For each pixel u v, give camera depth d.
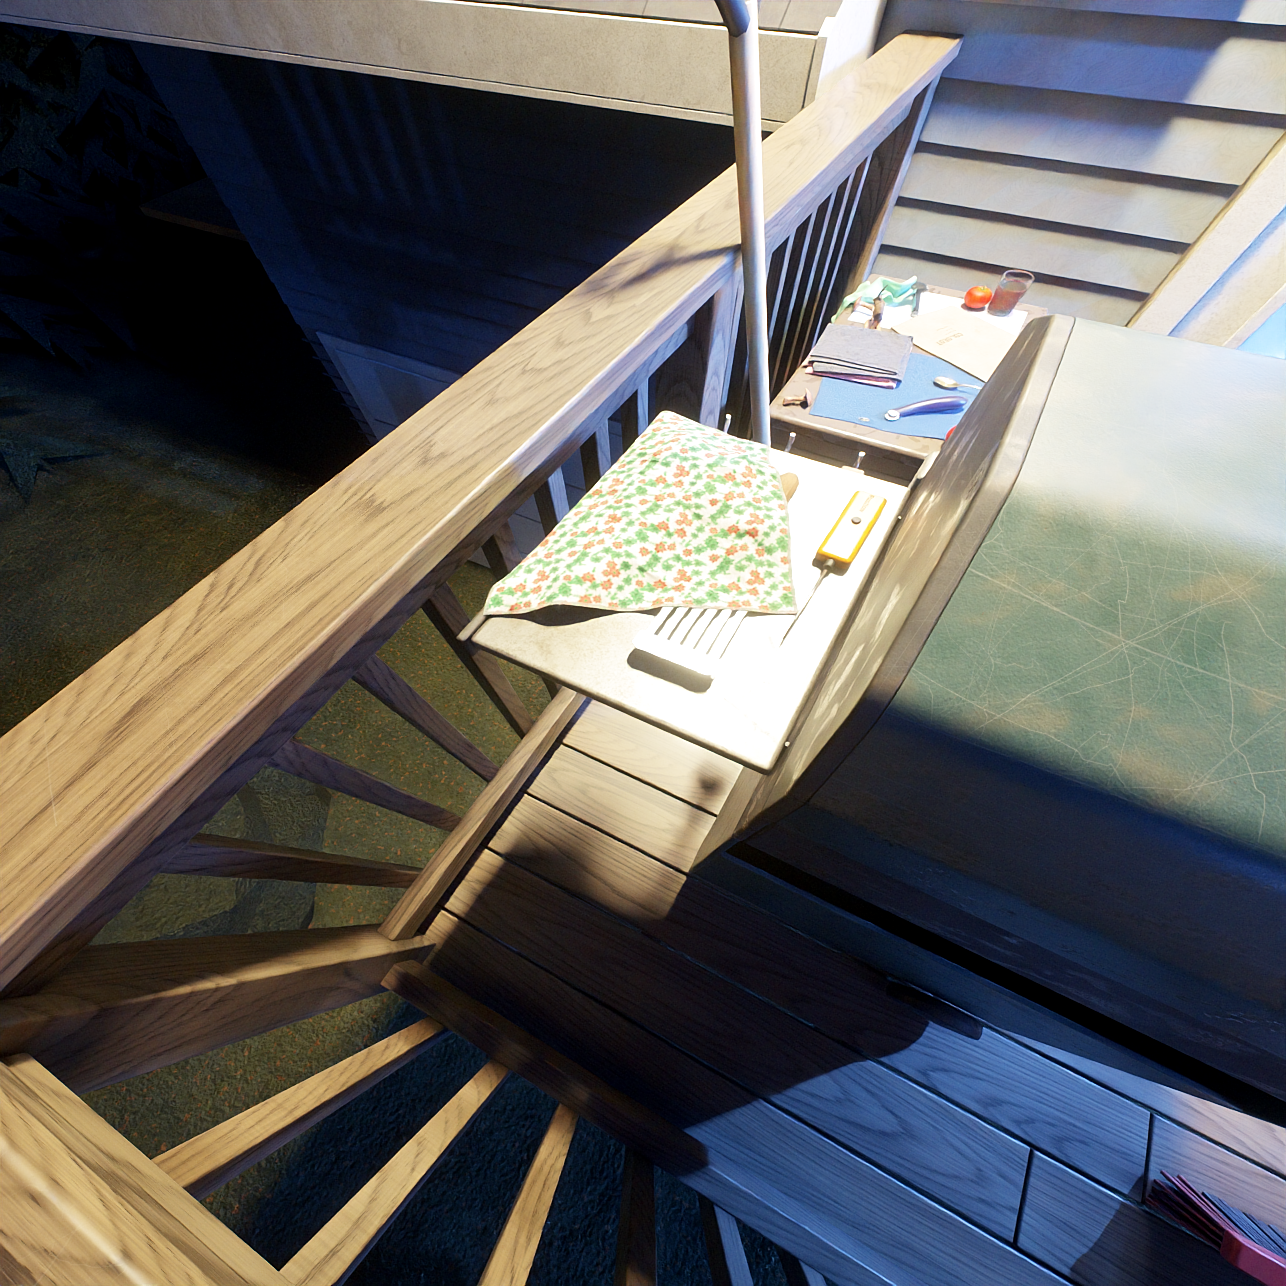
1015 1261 0.868
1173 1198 0.887
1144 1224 0.887
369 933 0.949
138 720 0.383
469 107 1.830
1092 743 0.226
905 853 0.310
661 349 0.780
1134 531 0.228
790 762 0.383
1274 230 1.289
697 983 1.072
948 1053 1.007
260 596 0.438
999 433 0.269
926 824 0.282
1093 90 1.220
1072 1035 0.628
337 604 0.432
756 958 1.092
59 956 0.405
